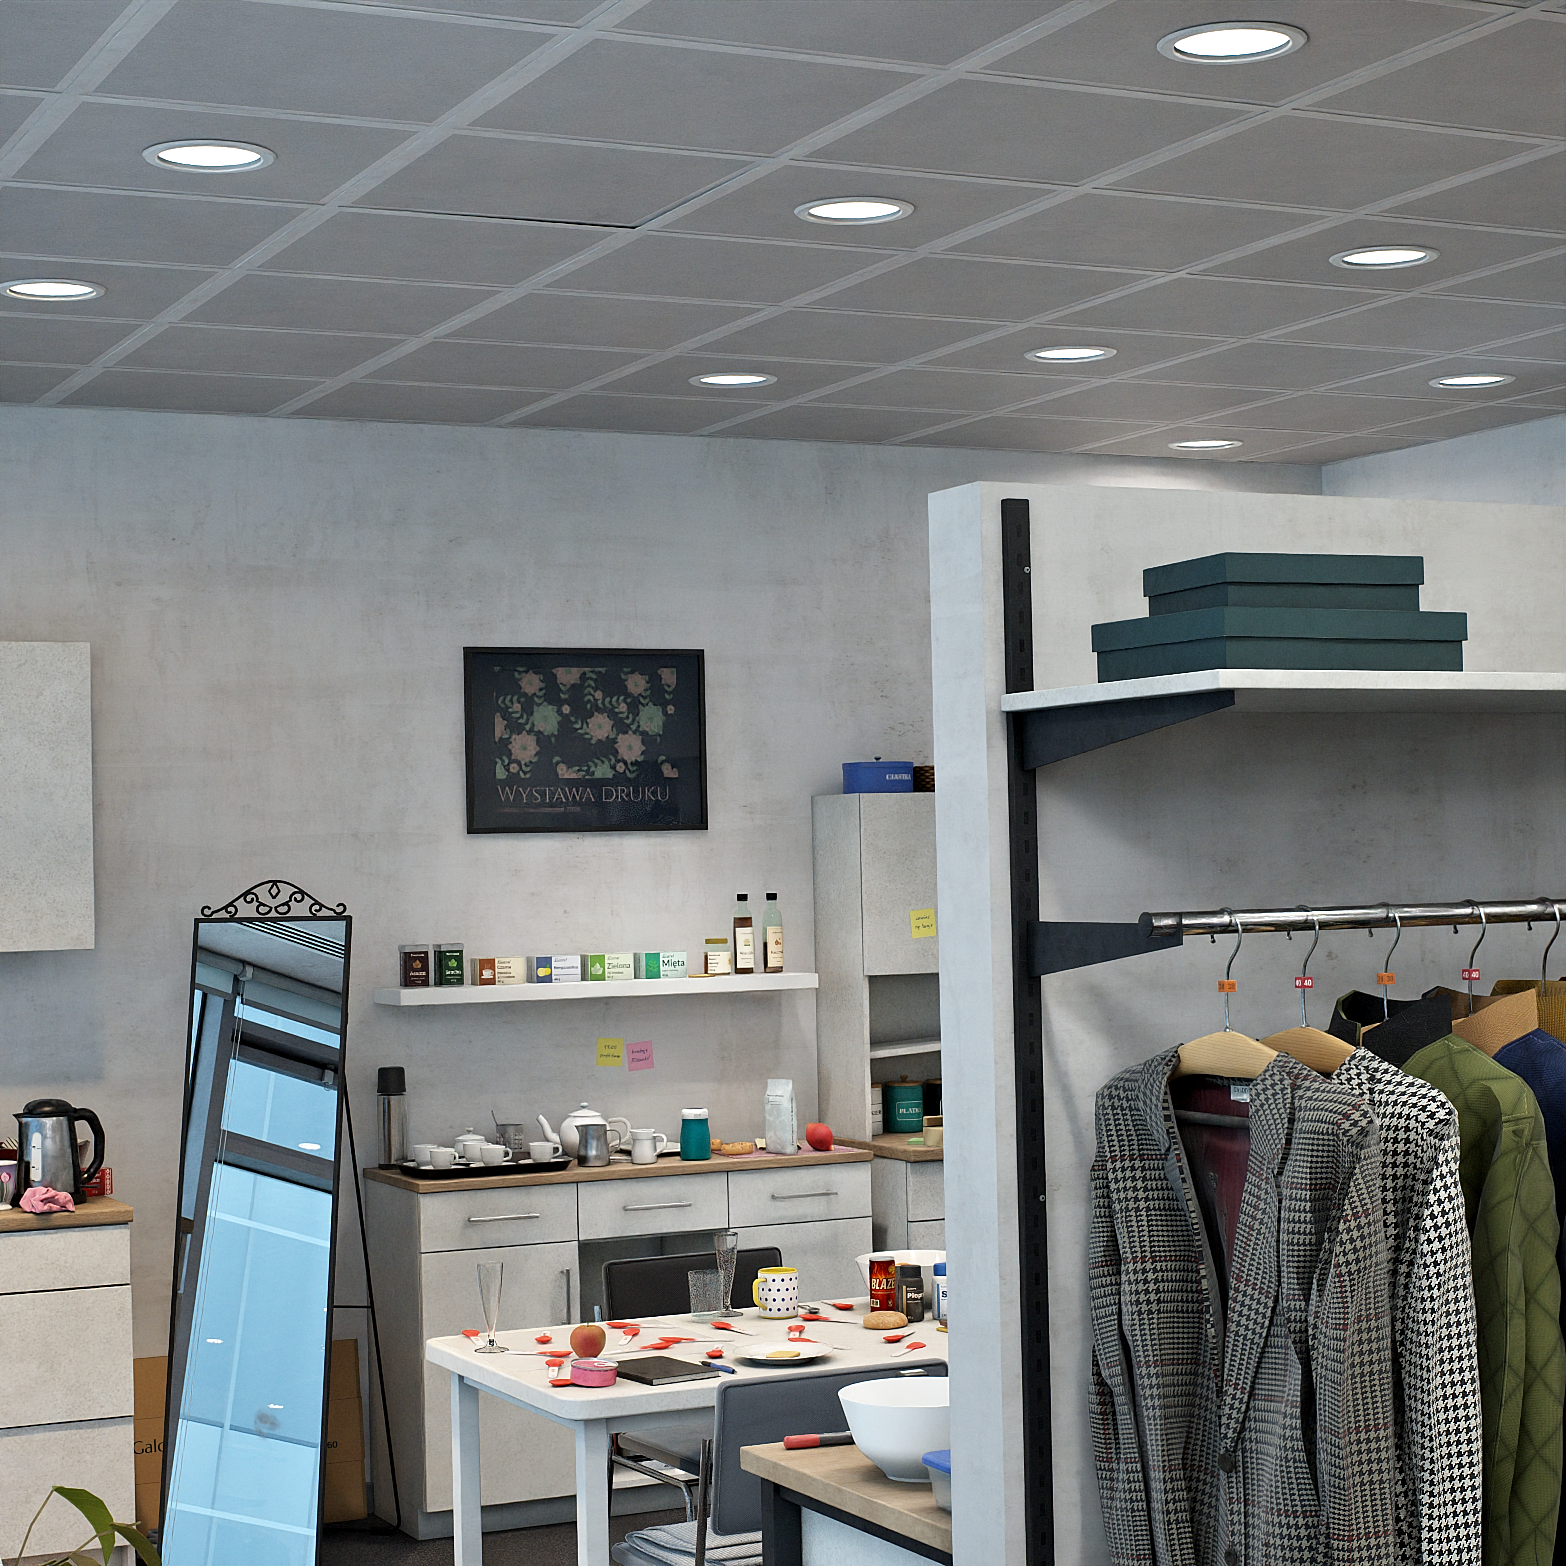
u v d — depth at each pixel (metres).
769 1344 5.658
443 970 7.734
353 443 7.818
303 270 5.847
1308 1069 2.946
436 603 7.904
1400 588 3.124
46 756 7.127
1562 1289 3.016
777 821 8.326
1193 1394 3.152
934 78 4.498
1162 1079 3.123
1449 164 5.144
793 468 8.387
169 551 7.591
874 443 8.472
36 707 7.120
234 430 7.677
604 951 8.082
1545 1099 3.048
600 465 8.127
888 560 8.511
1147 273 6.058
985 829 3.306
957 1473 3.373
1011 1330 3.290
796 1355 5.573
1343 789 3.515
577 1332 5.608
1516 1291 2.932
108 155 4.868
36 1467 6.760
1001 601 3.317
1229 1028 3.066
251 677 7.675
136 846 7.527
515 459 8.018
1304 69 4.498
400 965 7.731
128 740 7.528
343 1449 7.661
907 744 8.517
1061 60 4.420
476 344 6.725
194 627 7.613
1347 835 3.515
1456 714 3.593
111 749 7.508
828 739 8.406
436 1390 7.364
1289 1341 2.959
